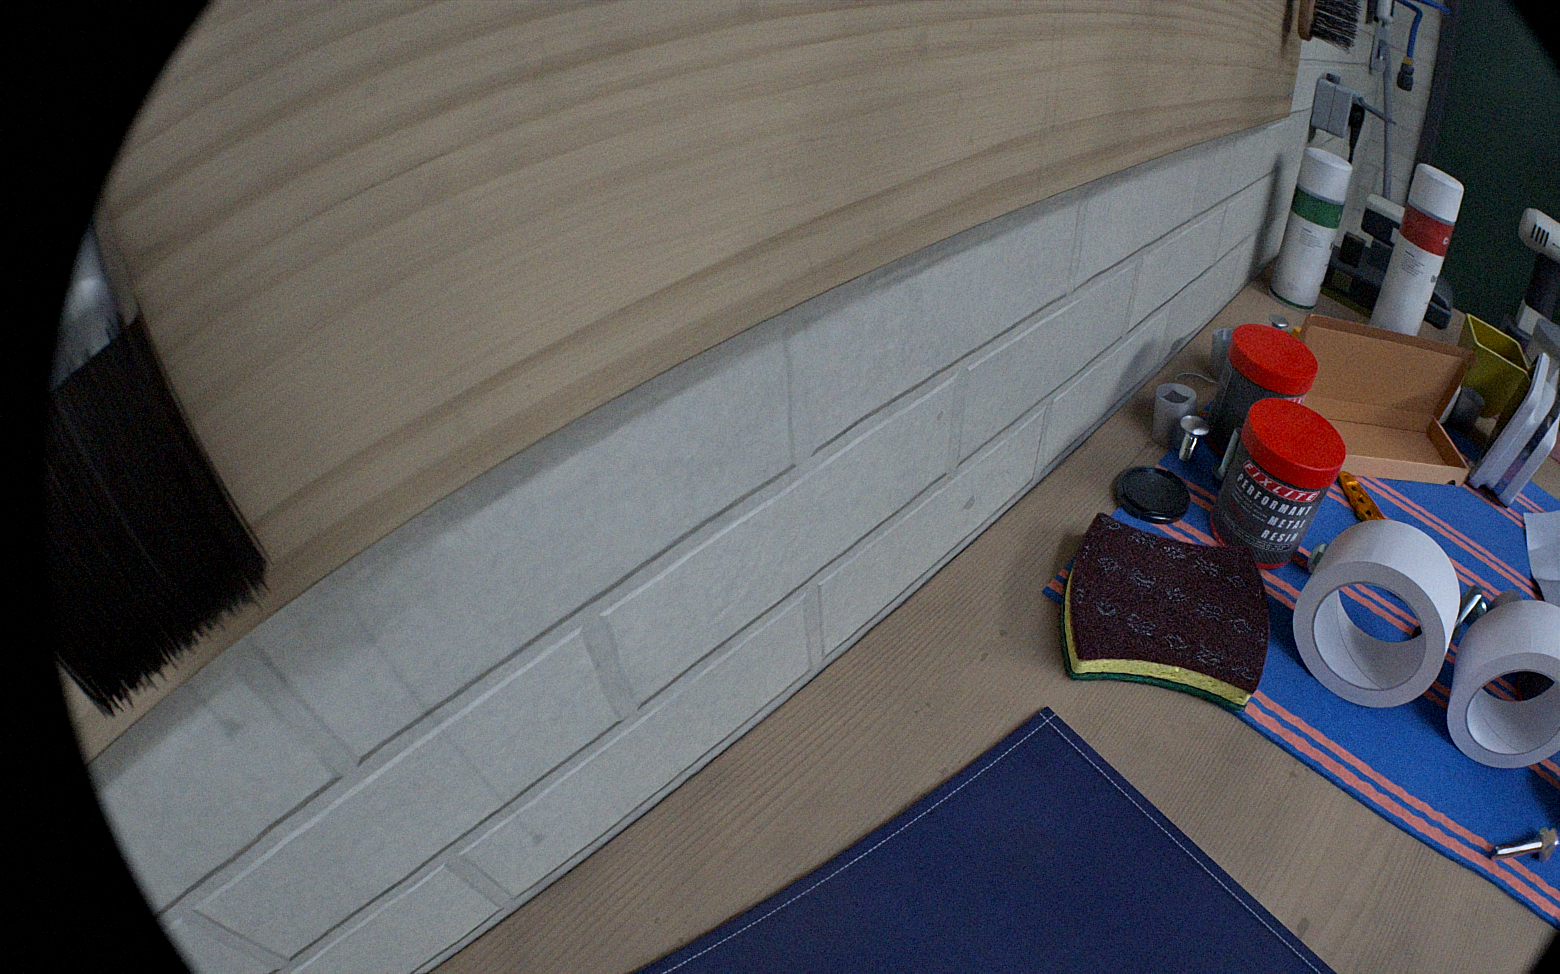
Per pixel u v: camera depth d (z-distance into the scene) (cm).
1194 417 52.5
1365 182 154.8
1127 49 30.3
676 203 17.8
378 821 21.2
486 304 15.2
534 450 20.6
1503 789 31.0
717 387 25.3
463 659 21.8
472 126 12.6
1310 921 28.4
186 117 7.3
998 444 45.3
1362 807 32.8
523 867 29.3
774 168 19.6
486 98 12.4
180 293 9.0
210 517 8.6
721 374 25.1
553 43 12.8
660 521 26.3
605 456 22.9
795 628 37.5
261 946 17.5
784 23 16.9
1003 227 33.8
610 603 26.3
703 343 21.1
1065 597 44.1
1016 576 46.8
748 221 20.0
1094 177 34.0
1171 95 36.4
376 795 20.7
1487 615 32.9
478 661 22.4
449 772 23.3
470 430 16.5
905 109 22.1
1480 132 127.3
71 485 5.9
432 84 11.3
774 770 36.9
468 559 20.4
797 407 29.1
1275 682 39.5
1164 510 49.8
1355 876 29.7
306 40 8.6
